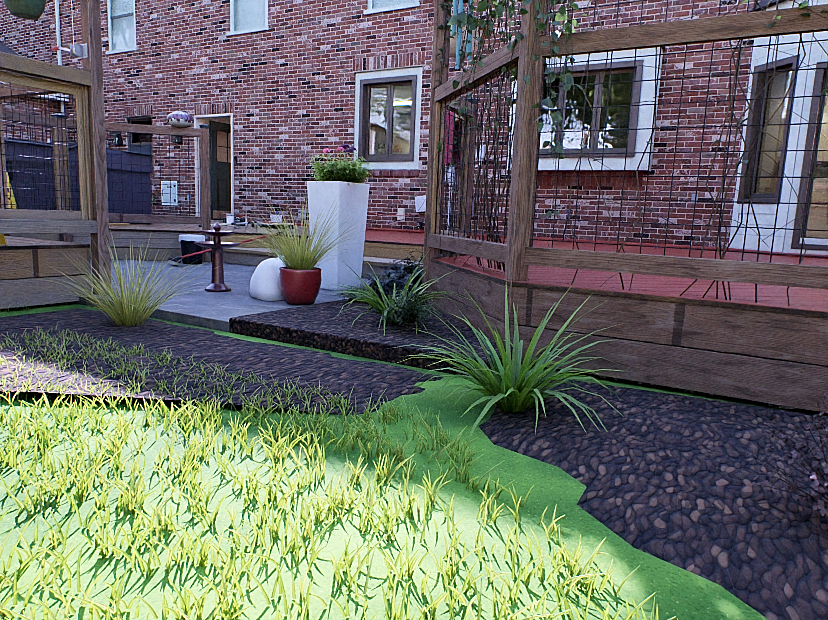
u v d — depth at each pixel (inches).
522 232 117.75
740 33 96.17
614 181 331.23
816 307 97.75
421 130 387.96
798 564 52.01
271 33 440.61
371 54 400.02
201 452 69.73
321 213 201.27
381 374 107.02
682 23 100.12
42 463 64.61
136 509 57.15
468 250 141.71
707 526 57.75
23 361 104.09
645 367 108.15
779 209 277.67
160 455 69.21
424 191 392.21
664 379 106.75
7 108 541.00
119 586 44.87
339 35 410.98
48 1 570.88
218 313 151.50
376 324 140.04
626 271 109.27
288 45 433.85
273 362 111.87
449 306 155.77
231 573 48.61
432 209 170.60
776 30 93.73
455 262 160.41
